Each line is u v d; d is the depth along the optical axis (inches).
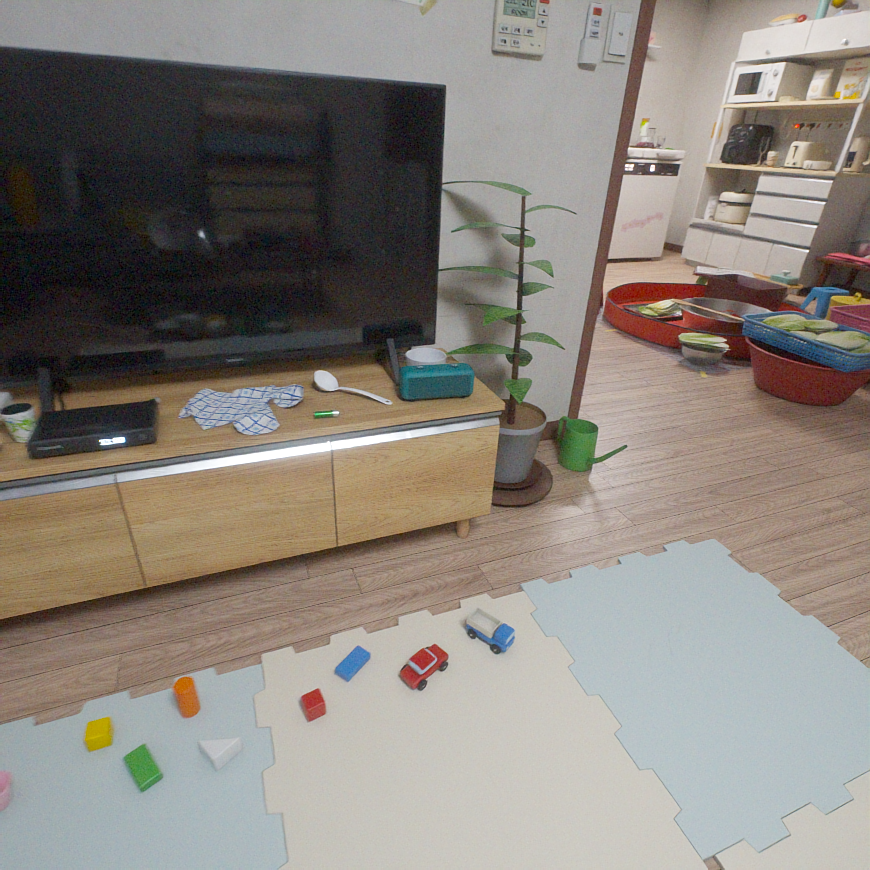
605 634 46.42
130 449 38.91
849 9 155.79
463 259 60.12
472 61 51.27
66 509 38.59
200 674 41.33
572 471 70.18
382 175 45.04
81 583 41.64
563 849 32.11
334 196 44.41
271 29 44.60
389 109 42.97
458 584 51.43
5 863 30.31
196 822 32.51
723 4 191.19
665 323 114.49
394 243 48.01
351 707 39.48
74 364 43.01
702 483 69.00
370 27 47.06
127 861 30.64
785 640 46.70
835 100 146.66
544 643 45.30
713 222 186.53
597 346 114.65
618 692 41.53
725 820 33.89
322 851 31.48
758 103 166.55
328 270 46.96
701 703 41.01
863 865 32.05
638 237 196.86
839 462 75.32
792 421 86.33
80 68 35.21
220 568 45.71
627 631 46.81
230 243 43.16
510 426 62.46
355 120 42.44
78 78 35.40
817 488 69.14
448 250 58.99
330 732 37.76
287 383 50.33
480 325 64.78
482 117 53.94
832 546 58.93
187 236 41.83
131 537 41.59
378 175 44.92
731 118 190.40
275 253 44.74
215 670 42.13
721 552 56.63
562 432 77.84
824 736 39.10
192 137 39.09
